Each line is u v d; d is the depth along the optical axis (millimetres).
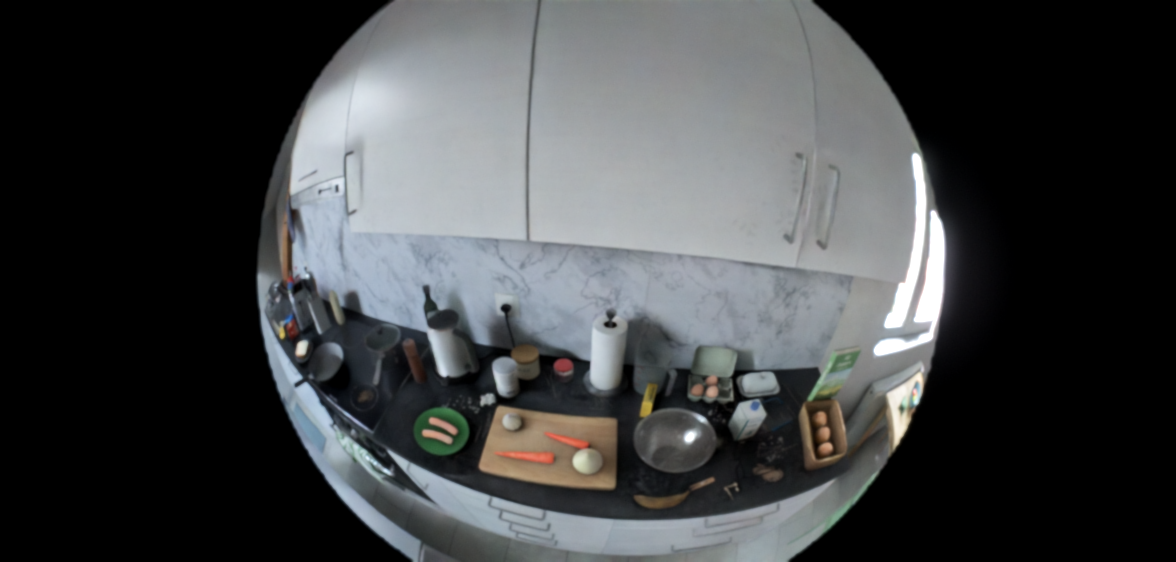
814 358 1065
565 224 590
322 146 544
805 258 558
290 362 750
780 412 902
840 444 650
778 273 934
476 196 583
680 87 459
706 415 930
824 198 498
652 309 1040
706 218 555
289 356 763
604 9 401
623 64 452
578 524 719
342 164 570
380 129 528
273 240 1136
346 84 455
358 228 648
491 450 752
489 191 577
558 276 1026
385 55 433
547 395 999
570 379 1061
